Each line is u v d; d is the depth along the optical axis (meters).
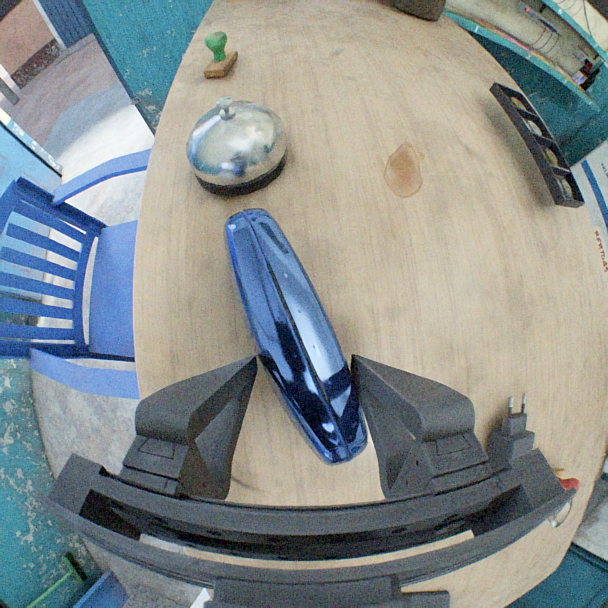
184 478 0.057
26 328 0.401
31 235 0.418
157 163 0.212
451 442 0.063
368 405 0.113
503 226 0.214
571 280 0.210
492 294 0.202
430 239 0.207
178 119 0.222
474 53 0.284
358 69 0.243
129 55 0.589
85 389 0.394
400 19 0.291
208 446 0.094
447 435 0.065
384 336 0.194
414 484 0.064
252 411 0.183
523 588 0.126
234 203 0.207
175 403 0.072
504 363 0.193
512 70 0.699
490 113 0.245
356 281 0.200
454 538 0.163
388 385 0.091
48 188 1.040
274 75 0.236
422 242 0.207
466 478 0.051
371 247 0.204
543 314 0.202
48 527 0.574
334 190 0.211
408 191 0.214
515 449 0.145
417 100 0.237
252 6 0.285
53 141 1.257
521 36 0.440
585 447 0.176
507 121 0.246
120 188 1.173
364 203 0.210
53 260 1.098
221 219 0.204
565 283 0.209
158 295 0.193
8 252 0.348
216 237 0.202
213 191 0.200
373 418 0.107
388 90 0.237
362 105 0.230
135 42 0.535
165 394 0.077
